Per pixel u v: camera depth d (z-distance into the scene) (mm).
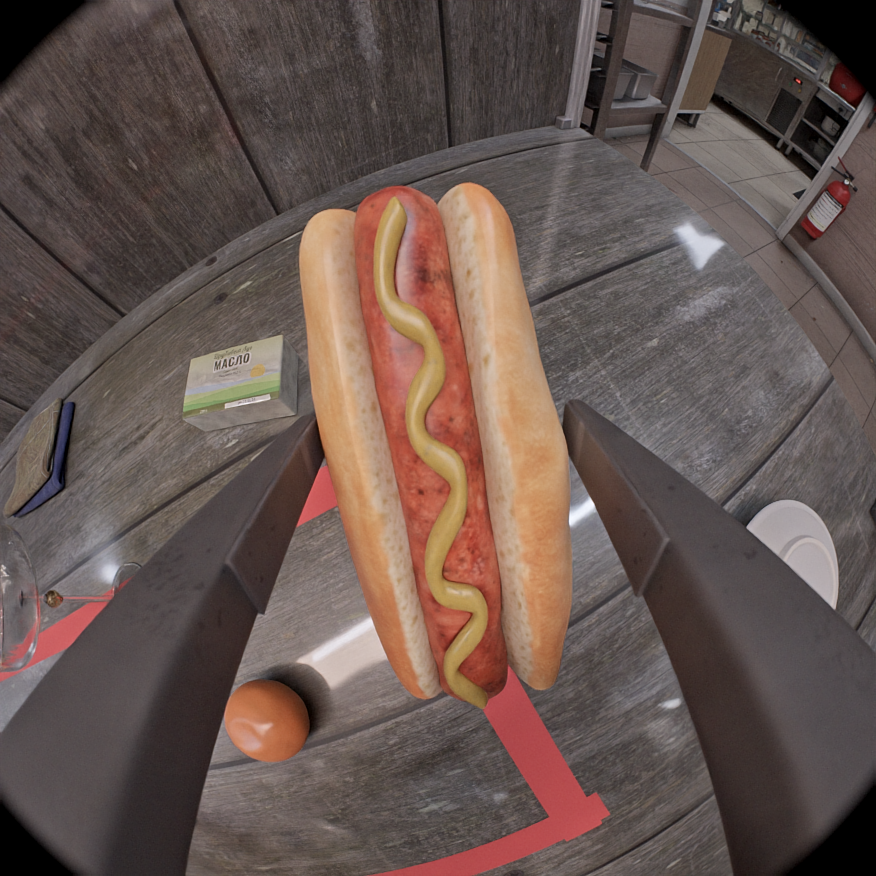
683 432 262
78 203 214
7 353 265
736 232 1237
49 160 153
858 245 785
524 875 157
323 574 254
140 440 305
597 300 307
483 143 406
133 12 89
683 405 269
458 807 188
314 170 356
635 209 347
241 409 267
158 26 117
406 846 177
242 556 54
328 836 181
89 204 224
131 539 273
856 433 238
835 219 838
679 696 199
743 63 1218
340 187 393
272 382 266
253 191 339
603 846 159
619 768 186
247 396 264
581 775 188
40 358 313
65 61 85
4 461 328
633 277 313
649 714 198
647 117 1423
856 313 974
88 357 357
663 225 337
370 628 239
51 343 312
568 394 281
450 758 204
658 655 212
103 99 145
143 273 339
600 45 923
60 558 273
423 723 214
